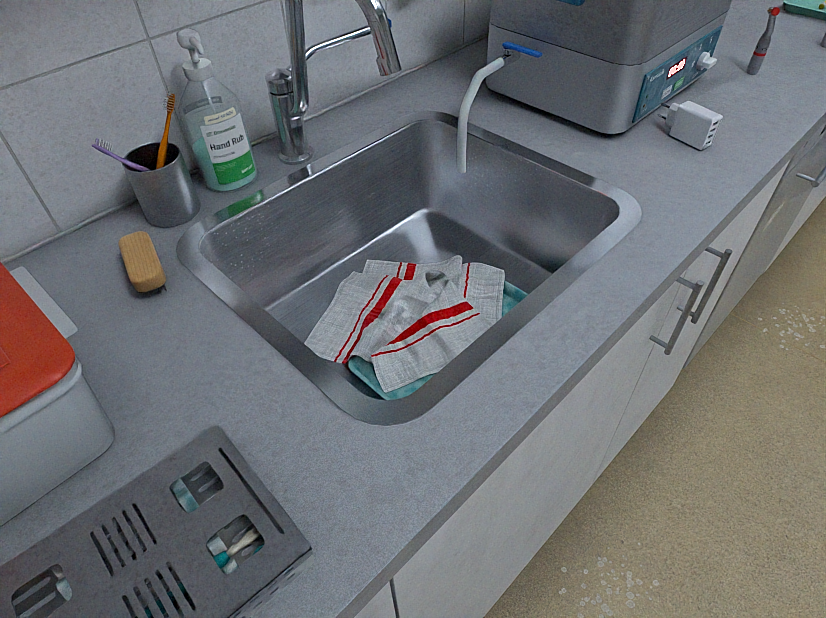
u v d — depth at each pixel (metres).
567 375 0.554
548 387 0.545
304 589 0.424
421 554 0.564
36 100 0.638
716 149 0.828
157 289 0.653
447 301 0.824
